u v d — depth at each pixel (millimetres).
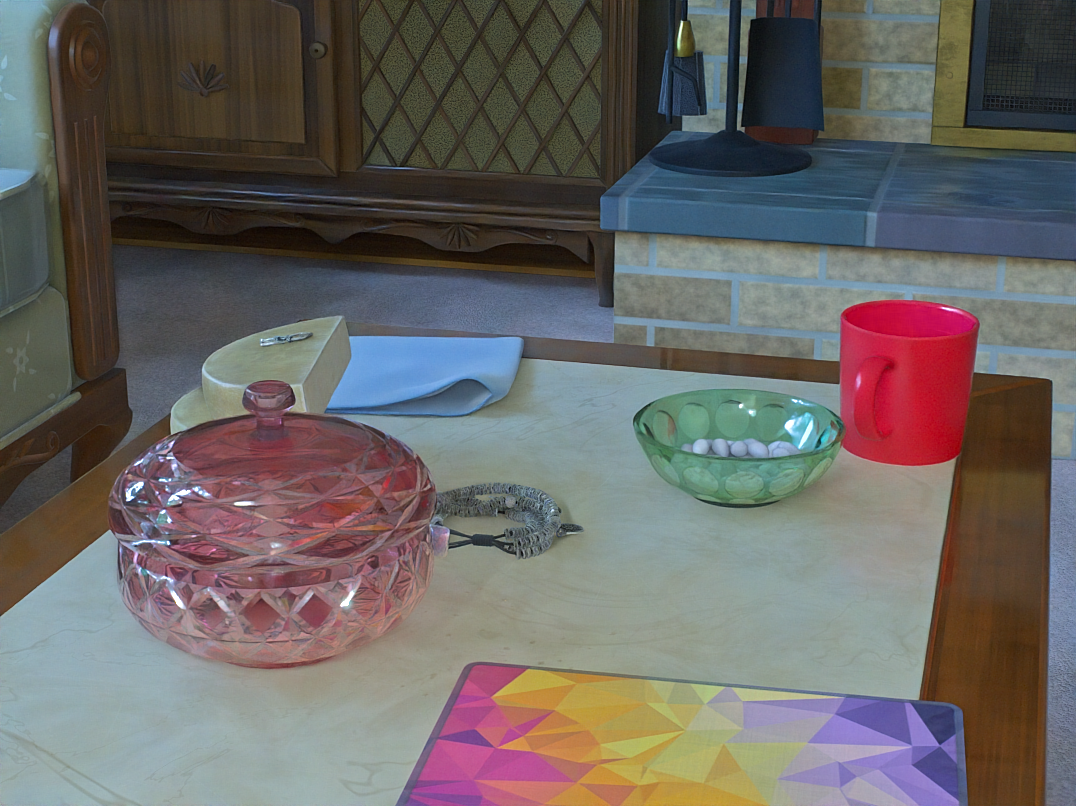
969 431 1144
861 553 965
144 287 2999
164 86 2957
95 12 1874
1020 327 2214
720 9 2624
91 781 746
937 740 772
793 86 2402
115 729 787
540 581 931
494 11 2797
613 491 1047
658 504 1029
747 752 762
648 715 792
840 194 2288
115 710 802
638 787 736
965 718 797
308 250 3222
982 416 1171
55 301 1865
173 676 833
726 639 869
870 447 1089
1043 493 1046
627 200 2272
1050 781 1535
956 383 1072
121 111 2991
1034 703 810
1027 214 2186
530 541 954
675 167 2413
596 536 986
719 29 2634
